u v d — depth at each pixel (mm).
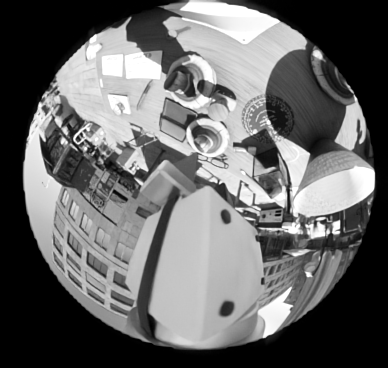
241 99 149
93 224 4191
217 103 108
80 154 2031
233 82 123
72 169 1793
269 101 123
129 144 1117
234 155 300
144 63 103
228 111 116
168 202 55
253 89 120
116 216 5562
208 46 67
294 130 140
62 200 2943
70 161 1623
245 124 195
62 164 1148
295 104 95
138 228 5696
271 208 863
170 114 239
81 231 3311
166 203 57
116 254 4265
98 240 3998
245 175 366
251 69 86
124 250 4680
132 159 1182
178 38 52
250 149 239
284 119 135
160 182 50
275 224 711
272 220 771
